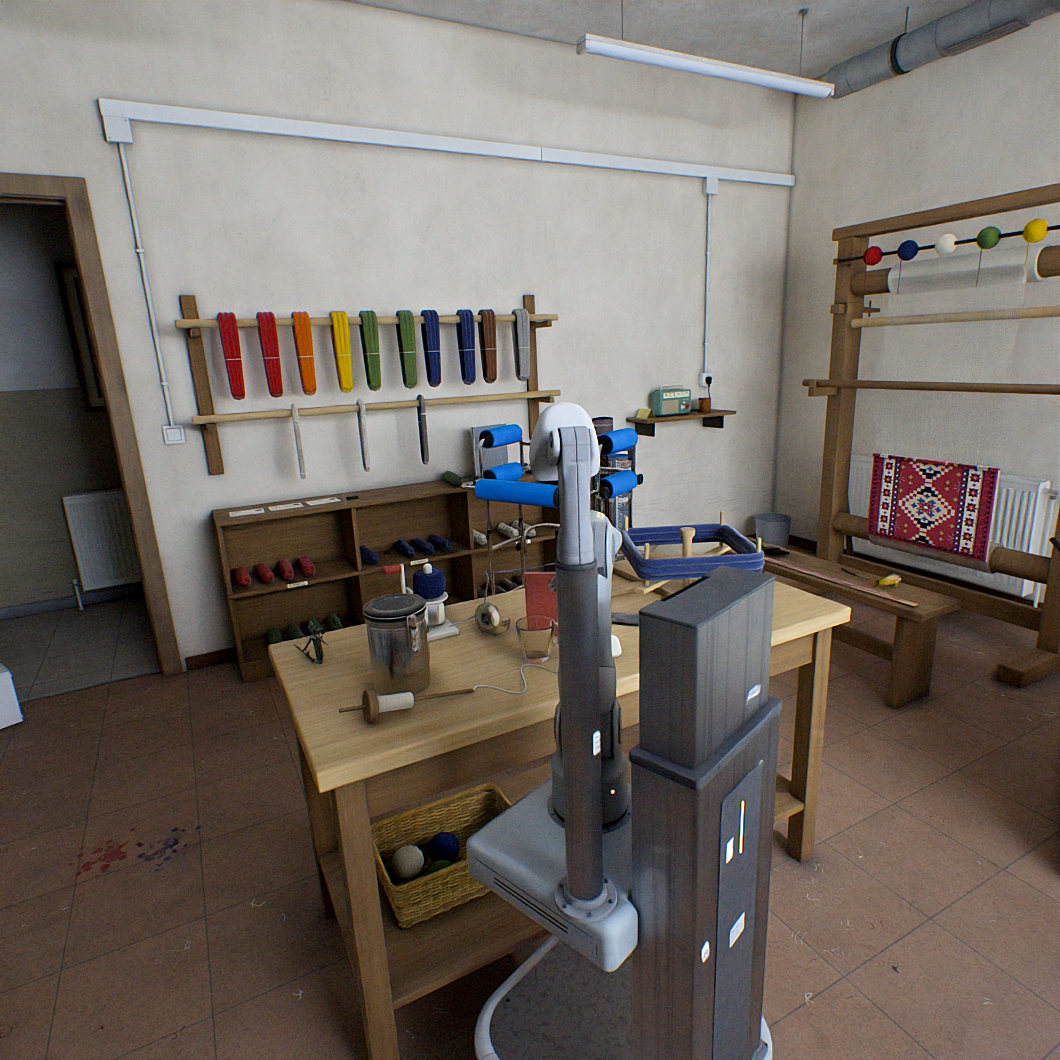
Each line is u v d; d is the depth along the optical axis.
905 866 1.909
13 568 4.087
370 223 3.278
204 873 1.993
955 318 3.051
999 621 3.487
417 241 3.401
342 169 3.168
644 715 0.886
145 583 3.146
